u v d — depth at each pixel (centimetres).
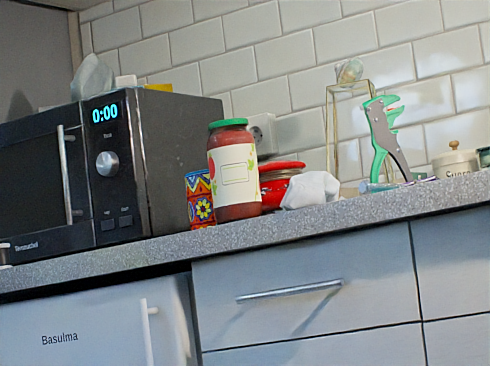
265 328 195.8
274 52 260.1
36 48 278.4
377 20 247.3
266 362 195.6
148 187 222.1
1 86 265.5
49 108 248.7
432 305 180.5
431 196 176.5
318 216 186.4
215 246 196.3
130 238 219.7
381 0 246.8
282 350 194.1
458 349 178.2
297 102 257.1
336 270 189.1
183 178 233.1
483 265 176.3
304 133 256.1
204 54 269.6
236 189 198.7
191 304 208.9
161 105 230.0
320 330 190.5
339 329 188.7
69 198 222.3
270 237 190.8
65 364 215.6
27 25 276.7
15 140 234.7
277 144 259.0
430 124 241.0
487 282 175.9
